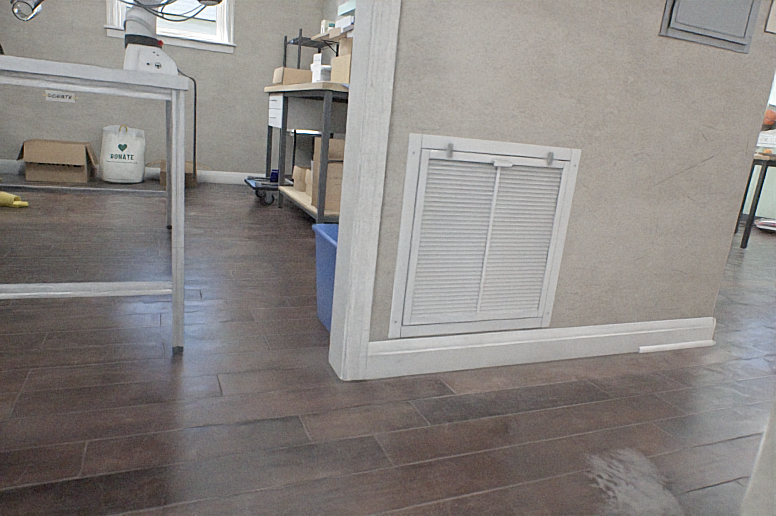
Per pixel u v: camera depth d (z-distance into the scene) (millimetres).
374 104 1351
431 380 1590
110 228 2999
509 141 1546
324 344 1765
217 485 1060
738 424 1516
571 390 1618
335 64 3551
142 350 1593
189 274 2340
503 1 1424
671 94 1734
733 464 1315
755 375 1873
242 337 1754
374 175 1402
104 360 1510
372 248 1450
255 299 2116
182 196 1487
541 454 1275
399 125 1404
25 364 1444
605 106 1645
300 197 3671
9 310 1778
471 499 1094
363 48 1346
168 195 3082
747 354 2067
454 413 1419
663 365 1878
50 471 1051
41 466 1062
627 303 1913
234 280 2321
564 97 1578
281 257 2764
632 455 1309
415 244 1505
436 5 1357
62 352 1531
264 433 1246
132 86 1371
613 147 1700
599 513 1092
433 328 1610
